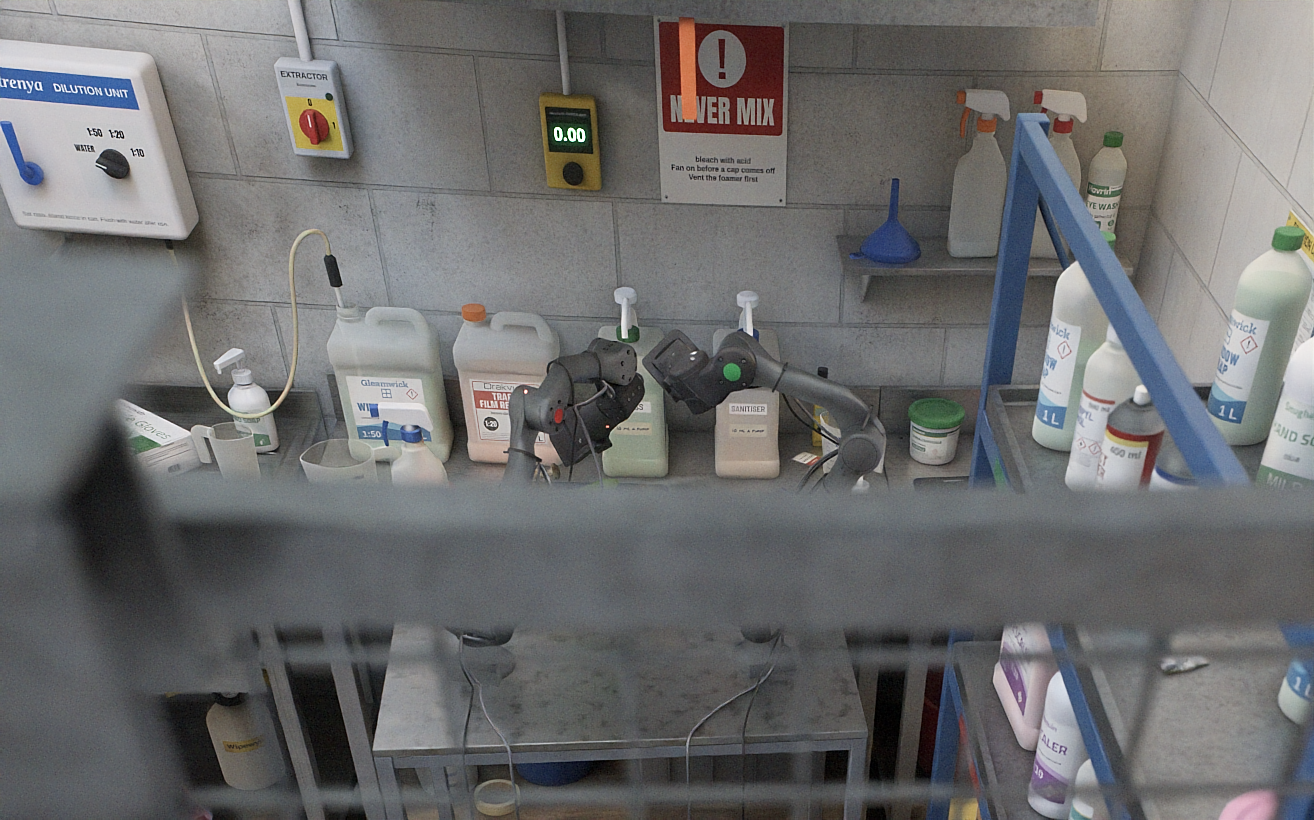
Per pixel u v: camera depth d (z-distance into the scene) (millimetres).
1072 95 2613
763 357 2109
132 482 282
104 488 283
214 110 2646
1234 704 1437
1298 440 1625
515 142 2697
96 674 263
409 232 2788
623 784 3235
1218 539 343
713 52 2618
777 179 2759
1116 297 1348
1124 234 2876
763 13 2122
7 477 243
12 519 243
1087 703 1454
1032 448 1859
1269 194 2269
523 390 2304
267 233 2780
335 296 2859
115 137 2566
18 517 243
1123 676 1469
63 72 2504
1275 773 1353
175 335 2897
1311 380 1583
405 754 2238
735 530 332
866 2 2122
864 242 2758
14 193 2620
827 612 348
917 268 2716
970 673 2198
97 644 259
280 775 407
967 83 2681
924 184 2786
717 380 2112
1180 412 1168
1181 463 1478
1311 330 2097
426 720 2288
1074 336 1760
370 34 2580
